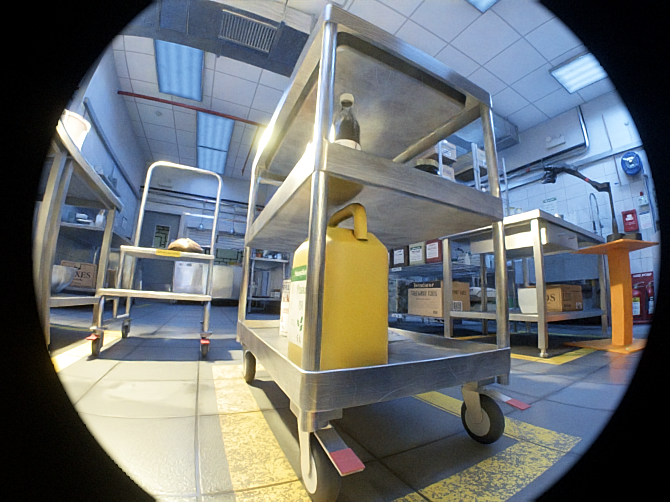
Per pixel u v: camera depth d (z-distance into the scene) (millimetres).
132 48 2819
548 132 4048
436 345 706
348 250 411
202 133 4762
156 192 5860
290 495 351
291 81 593
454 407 707
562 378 919
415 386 397
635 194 2893
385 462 449
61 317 1762
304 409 323
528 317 1426
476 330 2683
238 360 1161
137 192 5407
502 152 4809
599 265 1935
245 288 963
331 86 408
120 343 1249
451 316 1924
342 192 444
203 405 650
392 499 349
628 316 1422
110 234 1475
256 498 336
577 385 817
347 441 524
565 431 507
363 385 357
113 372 798
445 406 716
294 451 476
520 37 2652
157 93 3726
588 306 3341
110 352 1046
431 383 412
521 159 4462
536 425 562
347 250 410
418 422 617
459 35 2762
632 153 2804
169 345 1345
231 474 386
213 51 2824
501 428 473
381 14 2593
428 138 827
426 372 410
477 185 2459
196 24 2337
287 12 2449
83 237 2899
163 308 3977
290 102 696
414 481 392
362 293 411
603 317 1858
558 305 1830
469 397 533
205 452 440
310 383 327
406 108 660
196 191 6347
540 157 4158
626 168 2891
